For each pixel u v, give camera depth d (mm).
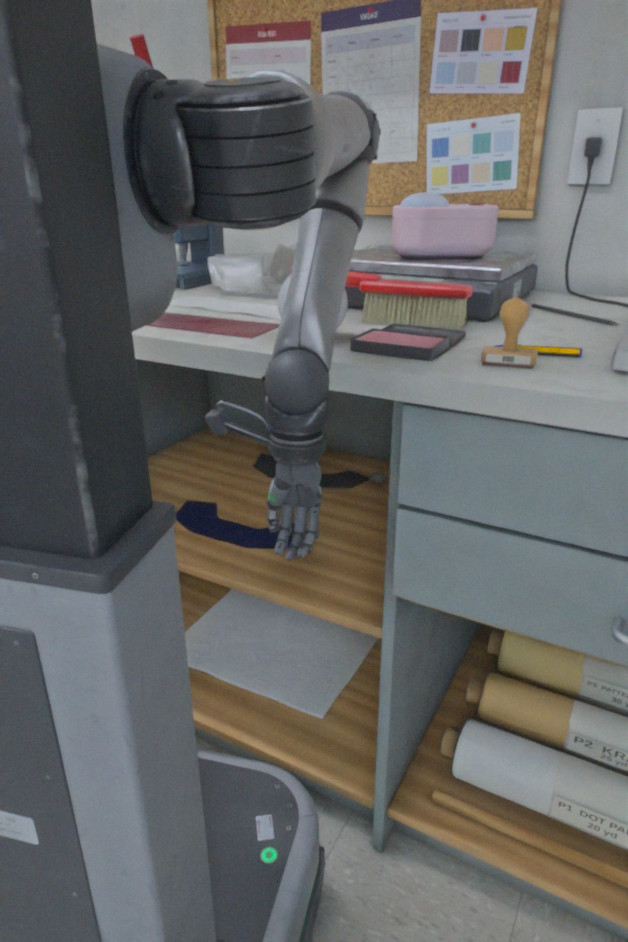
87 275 405
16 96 337
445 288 933
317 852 926
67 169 377
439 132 1234
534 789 1057
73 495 432
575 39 1094
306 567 1117
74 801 544
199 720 1284
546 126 1158
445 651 1270
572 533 740
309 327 704
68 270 387
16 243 369
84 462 423
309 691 1352
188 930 661
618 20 1059
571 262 1218
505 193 1218
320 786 1237
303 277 718
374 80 1256
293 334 710
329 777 1163
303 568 1114
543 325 975
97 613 450
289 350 707
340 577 1089
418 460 801
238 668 1416
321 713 1298
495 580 811
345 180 728
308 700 1329
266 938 784
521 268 1127
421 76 1215
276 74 538
